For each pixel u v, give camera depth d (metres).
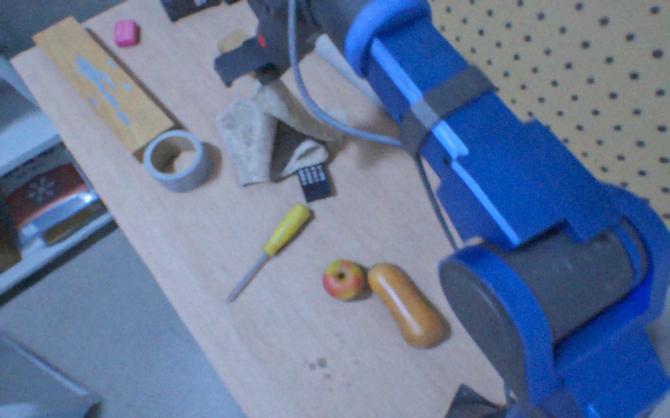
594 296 0.157
